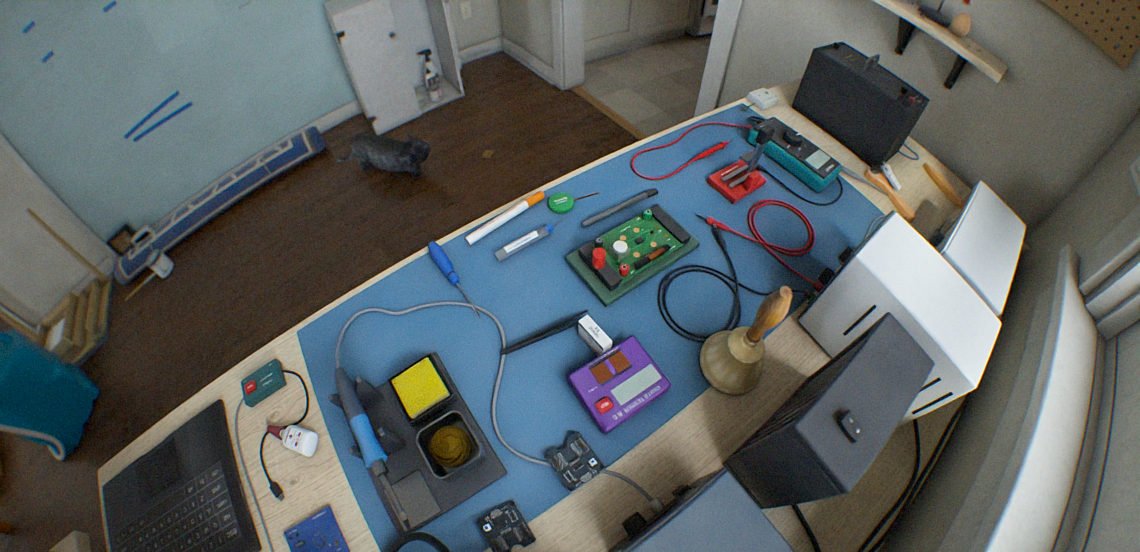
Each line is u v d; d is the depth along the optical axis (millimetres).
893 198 624
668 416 440
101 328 1324
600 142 1907
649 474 410
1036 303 395
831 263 550
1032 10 382
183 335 1357
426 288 527
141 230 1520
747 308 511
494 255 554
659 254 518
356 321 501
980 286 355
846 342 433
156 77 1169
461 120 2026
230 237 1648
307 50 1656
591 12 2017
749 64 1136
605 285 512
